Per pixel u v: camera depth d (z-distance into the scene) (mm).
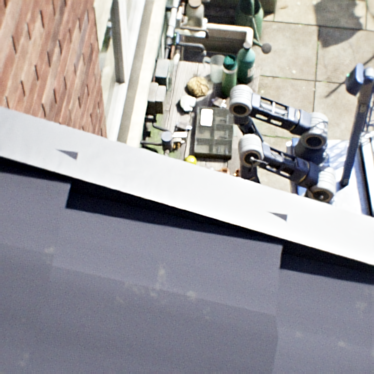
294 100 6069
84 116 3303
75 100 3126
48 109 2763
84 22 3151
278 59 6252
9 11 2258
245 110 4137
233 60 4829
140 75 4663
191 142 4823
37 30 2534
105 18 3510
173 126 4876
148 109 4725
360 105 3898
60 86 2878
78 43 3099
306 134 4206
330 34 6371
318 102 6060
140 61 4711
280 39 6345
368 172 4307
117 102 4445
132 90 4612
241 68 4939
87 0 3163
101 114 3646
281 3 6519
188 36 5828
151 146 4807
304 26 6407
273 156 3967
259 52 6283
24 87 2457
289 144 4464
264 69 6206
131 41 4648
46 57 2670
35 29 2522
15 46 2339
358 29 6400
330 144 4464
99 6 3369
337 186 4337
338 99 6074
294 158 4059
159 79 4849
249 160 3945
